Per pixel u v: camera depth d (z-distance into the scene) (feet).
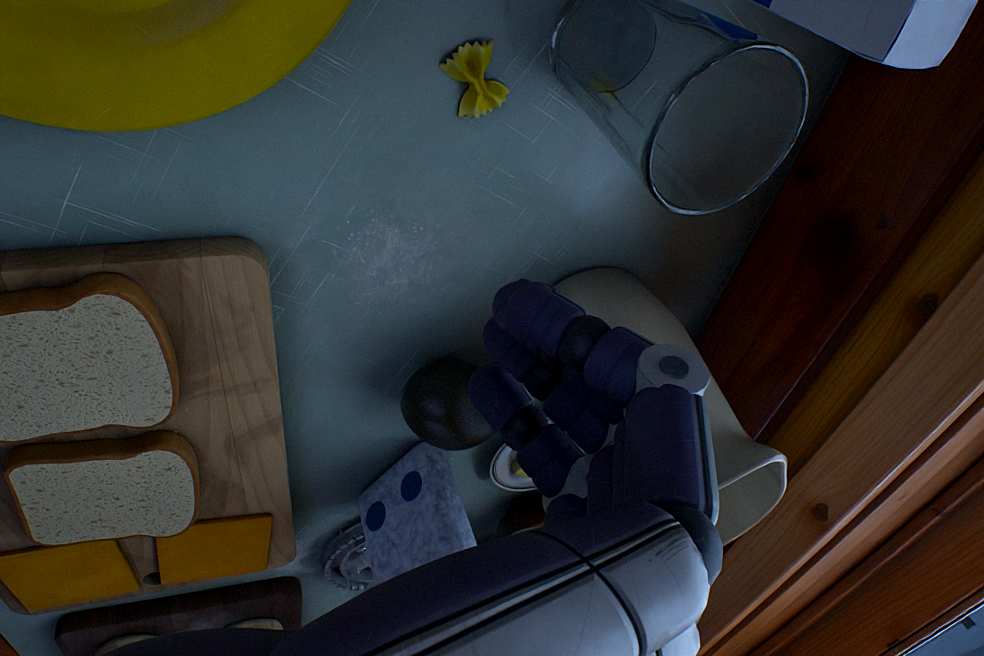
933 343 1.104
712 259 1.519
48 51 0.726
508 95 1.039
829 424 1.406
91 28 0.745
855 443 1.275
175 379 1.081
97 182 0.907
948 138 1.046
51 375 0.986
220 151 0.941
